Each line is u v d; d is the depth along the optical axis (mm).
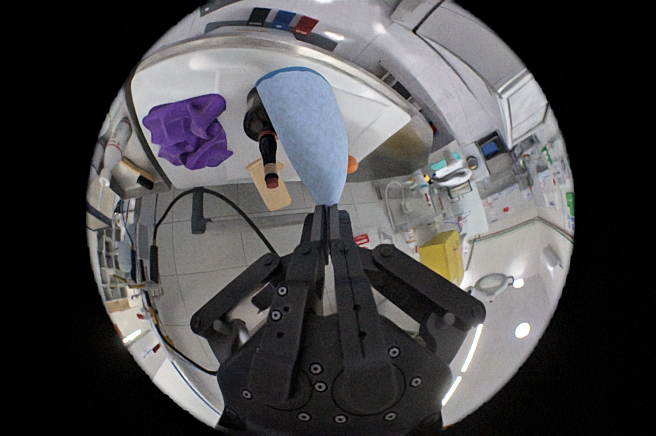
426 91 1008
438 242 997
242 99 159
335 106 100
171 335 191
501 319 955
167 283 277
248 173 364
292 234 613
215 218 463
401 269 53
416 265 52
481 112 1147
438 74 749
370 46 578
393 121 298
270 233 565
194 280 352
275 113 79
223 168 304
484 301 1842
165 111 83
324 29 426
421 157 527
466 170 913
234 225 377
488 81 139
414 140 398
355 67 174
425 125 326
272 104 76
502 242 1996
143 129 76
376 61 718
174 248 337
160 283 189
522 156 878
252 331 398
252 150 283
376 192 970
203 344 265
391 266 55
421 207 1341
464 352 994
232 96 145
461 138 1983
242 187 553
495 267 2106
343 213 97
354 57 682
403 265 54
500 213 2062
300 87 70
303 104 75
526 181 1248
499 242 2077
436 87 927
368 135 342
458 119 1428
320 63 144
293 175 458
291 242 600
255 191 580
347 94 206
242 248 490
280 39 100
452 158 564
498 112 253
